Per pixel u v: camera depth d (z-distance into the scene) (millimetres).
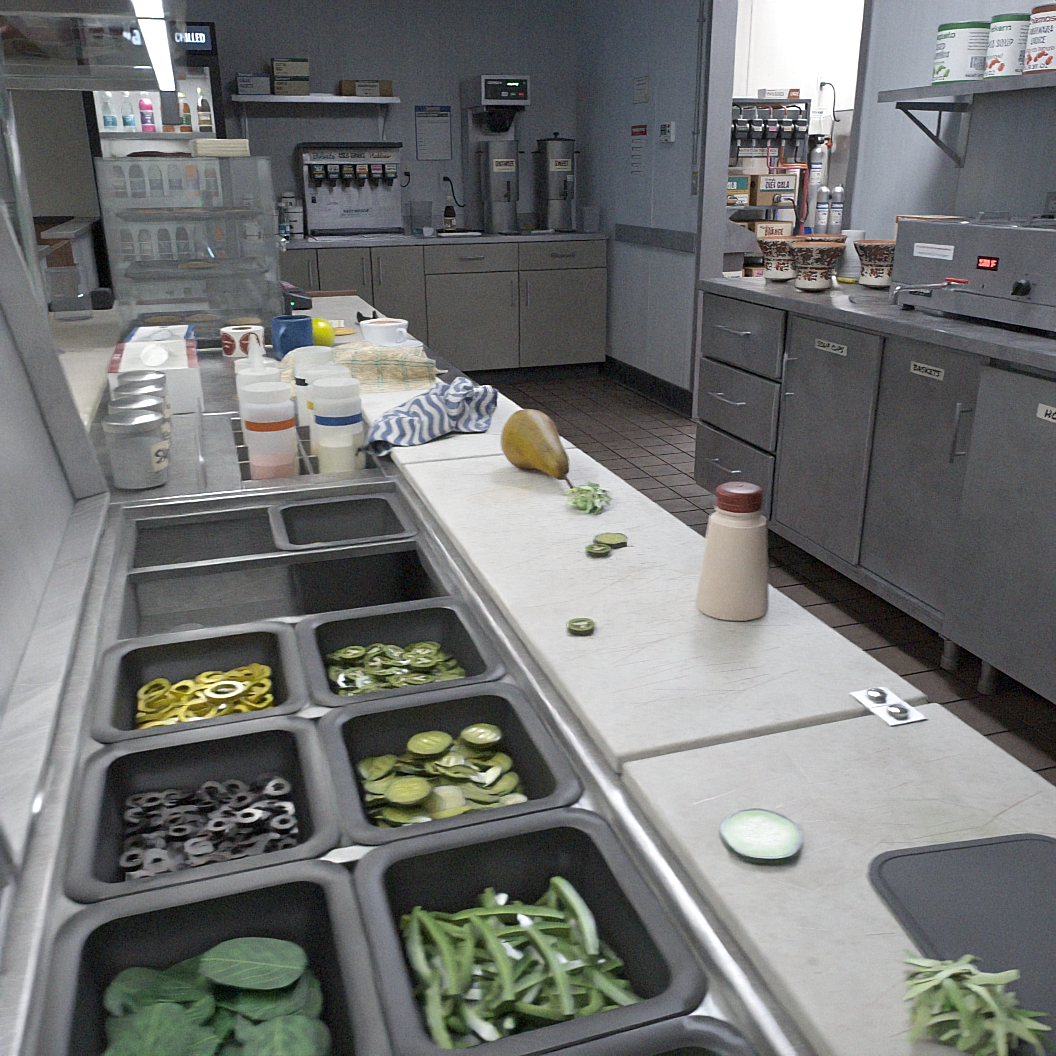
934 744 658
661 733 674
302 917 589
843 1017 448
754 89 6789
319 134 6047
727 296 3369
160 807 694
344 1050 511
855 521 2886
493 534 1043
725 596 832
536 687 769
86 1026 512
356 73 5999
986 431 2312
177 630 1196
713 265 5119
